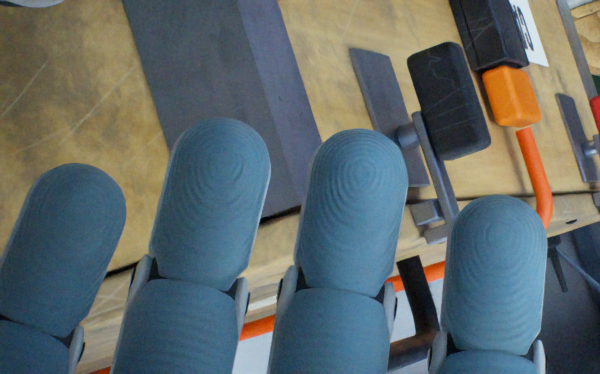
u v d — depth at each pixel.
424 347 0.583
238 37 0.414
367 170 0.213
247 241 0.207
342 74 0.480
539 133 0.718
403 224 0.489
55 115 0.432
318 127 0.445
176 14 0.420
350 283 0.213
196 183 0.204
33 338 0.183
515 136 0.671
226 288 0.206
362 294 0.214
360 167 0.213
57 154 0.432
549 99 0.765
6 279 0.186
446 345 0.214
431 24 0.600
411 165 0.510
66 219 0.185
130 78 0.425
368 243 0.214
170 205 0.205
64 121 0.432
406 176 0.218
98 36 0.428
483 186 0.595
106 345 0.550
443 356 0.213
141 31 0.423
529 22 0.778
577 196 0.753
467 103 0.495
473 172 0.588
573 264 2.502
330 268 0.213
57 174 0.188
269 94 0.415
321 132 0.446
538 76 0.758
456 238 0.214
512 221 0.212
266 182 0.208
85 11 0.429
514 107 0.631
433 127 0.498
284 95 0.425
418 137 0.501
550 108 0.760
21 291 0.185
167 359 0.198
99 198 0.187
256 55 0.415
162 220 0.206
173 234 0.204
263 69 0.417
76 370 0.680
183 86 0.419
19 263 0.185
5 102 0.437
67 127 0.431
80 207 0.186
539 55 0.775
